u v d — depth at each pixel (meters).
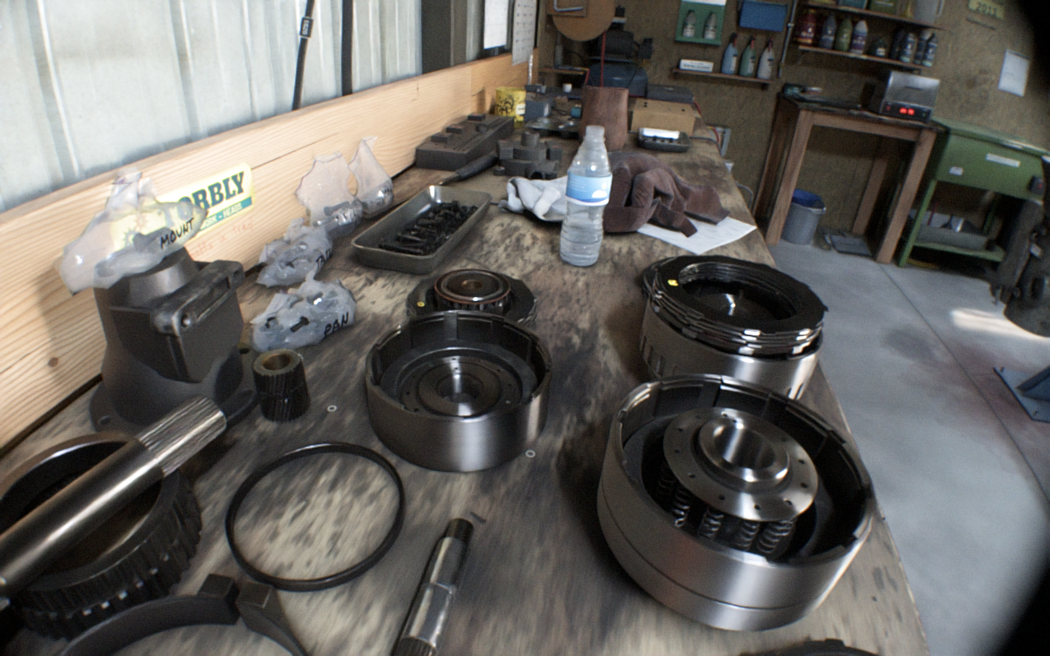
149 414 0.455
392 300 0.704
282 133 0.768
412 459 0.451
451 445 0.432
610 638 0.332
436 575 0.342
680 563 0.301
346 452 0.464
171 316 0.409
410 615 0.323
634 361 0.606
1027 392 2.030
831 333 2.480
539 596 0.357
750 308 0.540
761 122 3.588
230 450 0.459
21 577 0.260
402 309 0.685
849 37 2.991
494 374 0.534
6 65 0.474
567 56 3.510
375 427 0.476
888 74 2.845
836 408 0.544
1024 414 1.958
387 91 1.073
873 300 2.810
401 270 0.771
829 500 0.354
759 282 0.572
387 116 1.093
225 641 0.315
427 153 1.242
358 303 0.694
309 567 0.367
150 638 0.309
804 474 0.338
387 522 0.405
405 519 0.408
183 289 0.440
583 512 0.421
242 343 0.583
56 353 0.473
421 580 0.364
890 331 2.521
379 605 0.346
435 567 0.349
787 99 3.199
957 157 2.834
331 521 0.402
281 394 0.480
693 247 0.909
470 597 0.355
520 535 0.400
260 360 0.486
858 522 0.307
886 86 2.872
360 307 0.685
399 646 0.305
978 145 2.764
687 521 0.360
